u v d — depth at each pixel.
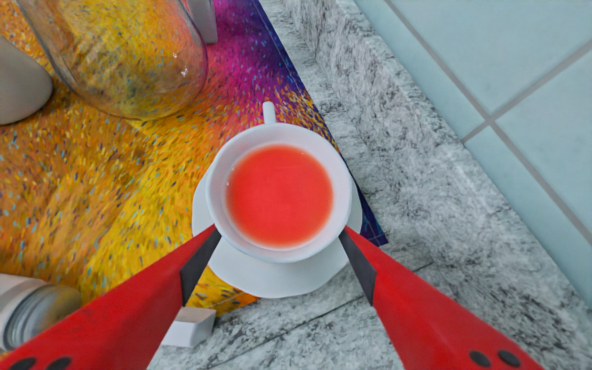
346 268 0.203
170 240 0.199
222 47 0.298
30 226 0.194
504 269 0.150
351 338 0.182
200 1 0.250
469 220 0.163
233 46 0.300
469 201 0.159
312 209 0.168
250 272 0.182
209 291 0.186
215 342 0.174
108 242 0.195
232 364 0.170
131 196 0.212
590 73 0.105
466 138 0.169
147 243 0.197
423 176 0.191
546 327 0.137
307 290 0.174
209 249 0.132
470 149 0.168
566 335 0.129
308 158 0.184
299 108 0.269
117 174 0.219
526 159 0.138
